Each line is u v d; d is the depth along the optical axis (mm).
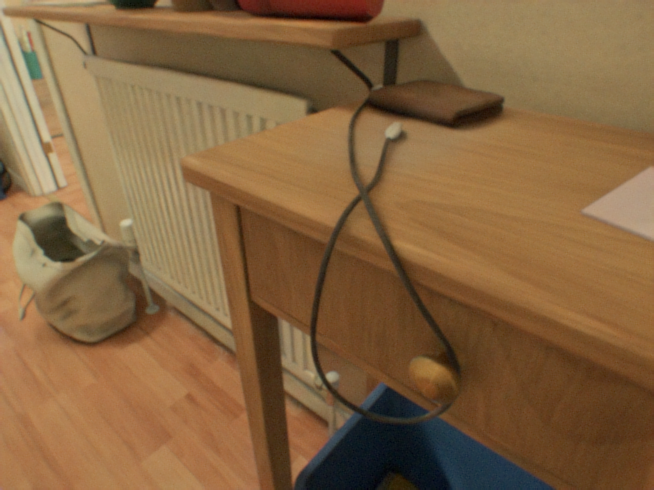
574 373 201
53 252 1452
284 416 515
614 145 352
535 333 187
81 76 1184
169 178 925
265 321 417
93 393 1117
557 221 241
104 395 1111
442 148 344
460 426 274
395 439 799
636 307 177
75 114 1331
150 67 790
